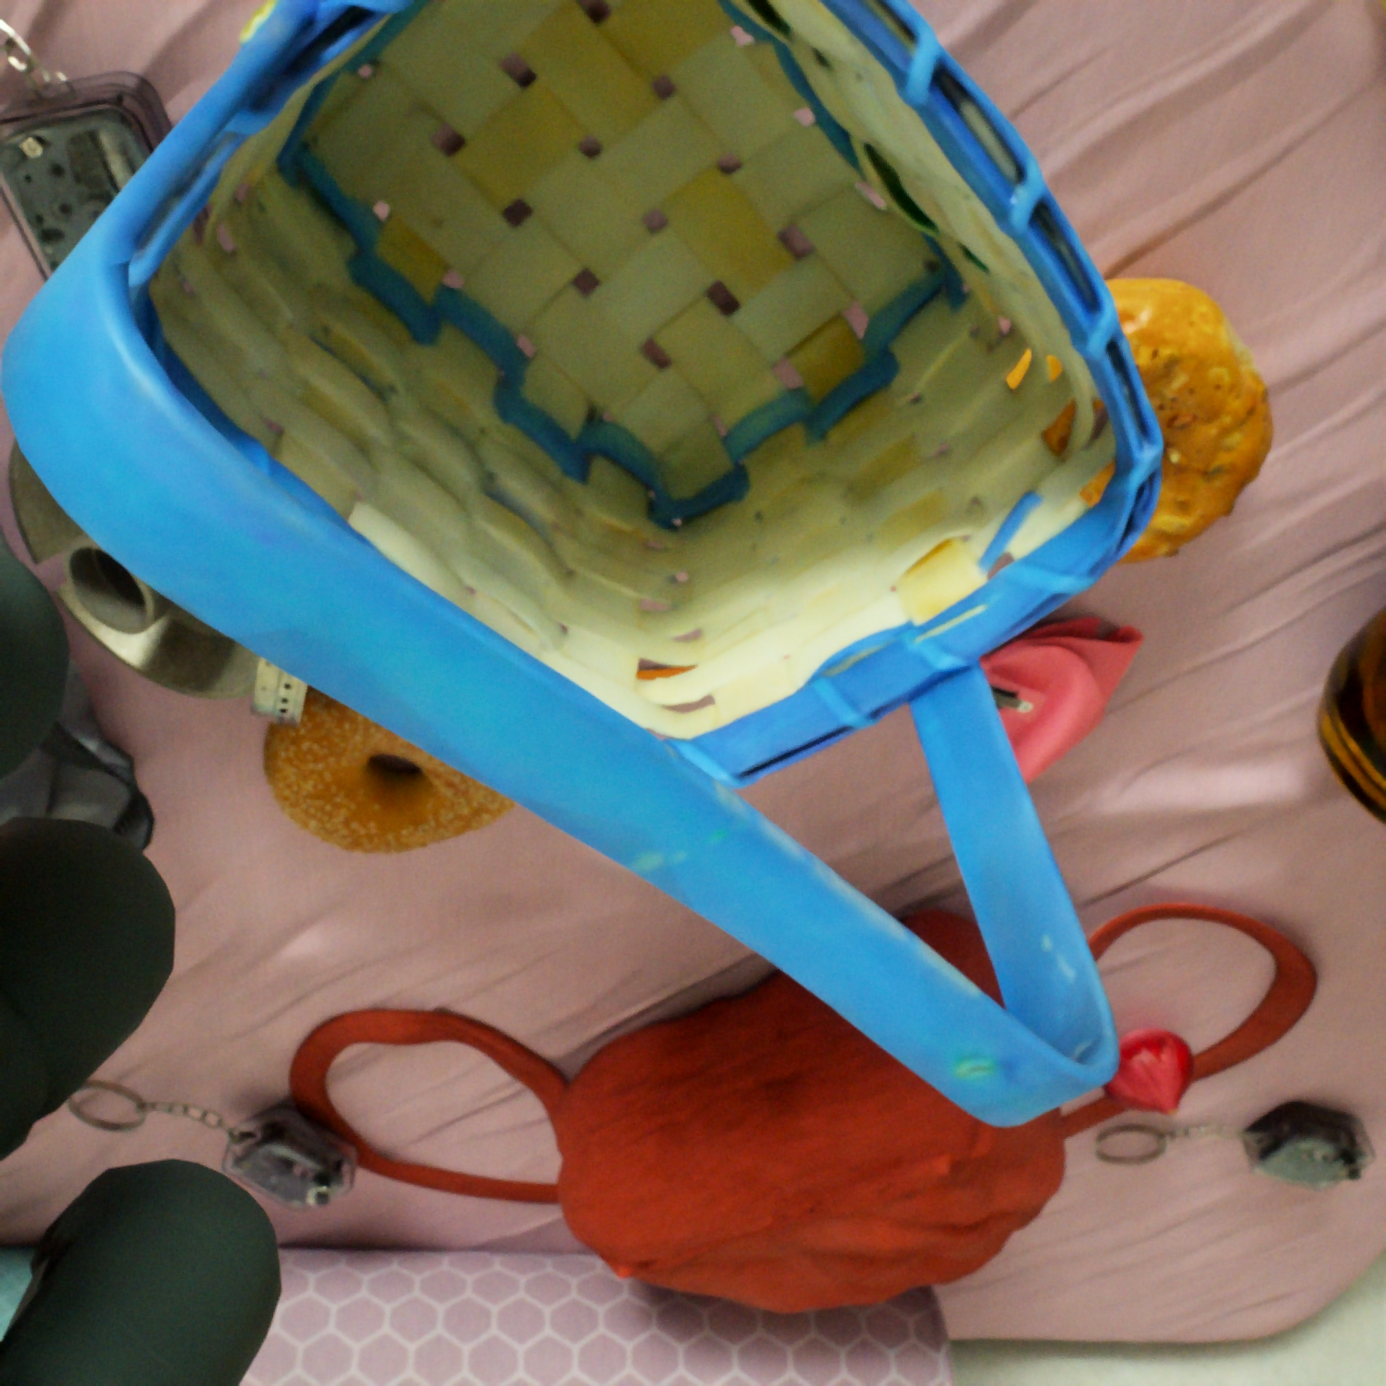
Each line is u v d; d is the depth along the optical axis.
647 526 0.403
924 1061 0.237
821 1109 0.554
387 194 0.368
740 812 0.200
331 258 0.348
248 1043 0.649
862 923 0.216
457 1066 0.668
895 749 0.535
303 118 0.335
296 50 0.242
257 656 0.431
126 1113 0.688
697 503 0.410
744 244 0.387
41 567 0.458
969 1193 0.564
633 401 0.410
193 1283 0.080
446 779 0.501
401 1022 0.632
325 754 0.487
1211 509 0.425
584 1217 0.601
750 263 0.391
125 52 0.352
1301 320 0.415
